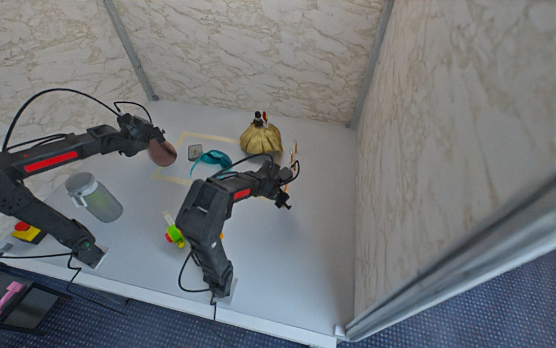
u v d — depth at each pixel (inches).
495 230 8.56
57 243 34.64
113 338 55.49
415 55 22.31
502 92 10.54
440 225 13.66
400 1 31.23
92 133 25.80
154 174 43.41
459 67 14.38
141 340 55.28
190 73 52.38
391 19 34.77
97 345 54.60
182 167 44.61
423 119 18.26
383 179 25.95
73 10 39.24
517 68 9.92
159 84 56.41
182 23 44.75
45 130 38.04
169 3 42.64
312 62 44.93
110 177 42.89
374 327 20.32
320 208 38.90
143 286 30.88
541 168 8.16
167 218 37.30
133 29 47.69
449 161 13.81
